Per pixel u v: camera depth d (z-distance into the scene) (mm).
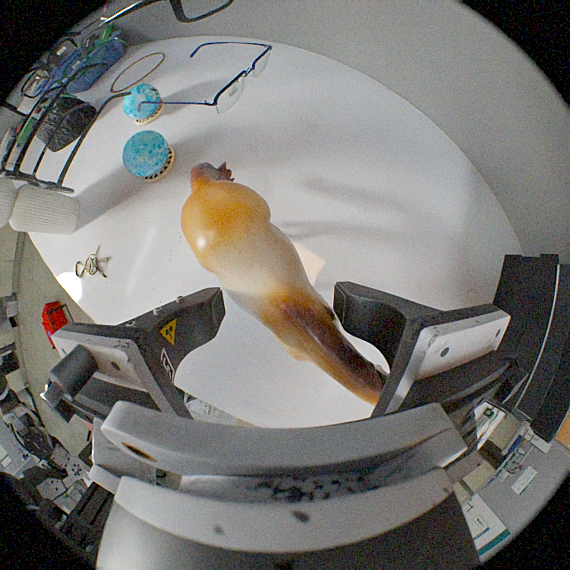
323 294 221
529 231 190
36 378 989
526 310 158
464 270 232
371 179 209
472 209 222
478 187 218
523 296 172
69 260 190
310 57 173
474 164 211
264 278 93
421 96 165
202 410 612
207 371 224
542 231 149
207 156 193
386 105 194
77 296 198
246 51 164
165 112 176
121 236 196
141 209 195
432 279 229
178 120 181
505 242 236
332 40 131
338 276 220
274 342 224
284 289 95
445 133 204
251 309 103
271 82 181
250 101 185
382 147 203
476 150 180
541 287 131
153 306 210
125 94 86
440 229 222
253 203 87
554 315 92
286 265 100
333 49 152
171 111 177
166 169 185
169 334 68
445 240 224
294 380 232
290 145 198
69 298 962
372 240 218
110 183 184
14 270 720
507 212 222
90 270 197
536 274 147
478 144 165
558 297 88
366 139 201
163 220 199
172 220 200
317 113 193
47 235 176
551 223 112
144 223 197
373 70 166
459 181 215
